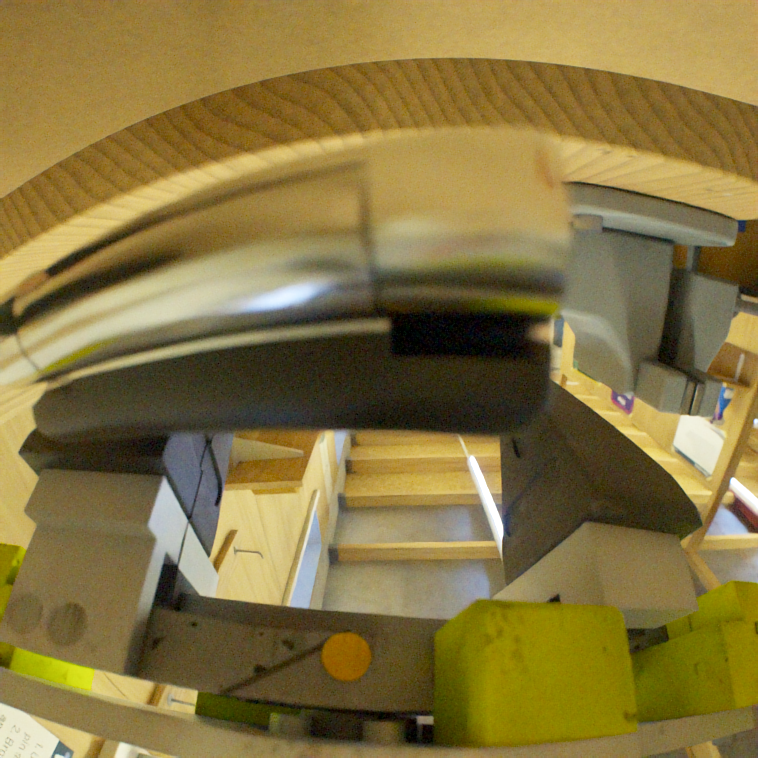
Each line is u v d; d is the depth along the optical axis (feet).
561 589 0.184
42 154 0.165
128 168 0.304
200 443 0.213
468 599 6.404
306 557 6.657
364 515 8.797
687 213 0.340
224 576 2.722
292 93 0.250
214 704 0.227
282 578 4.412
